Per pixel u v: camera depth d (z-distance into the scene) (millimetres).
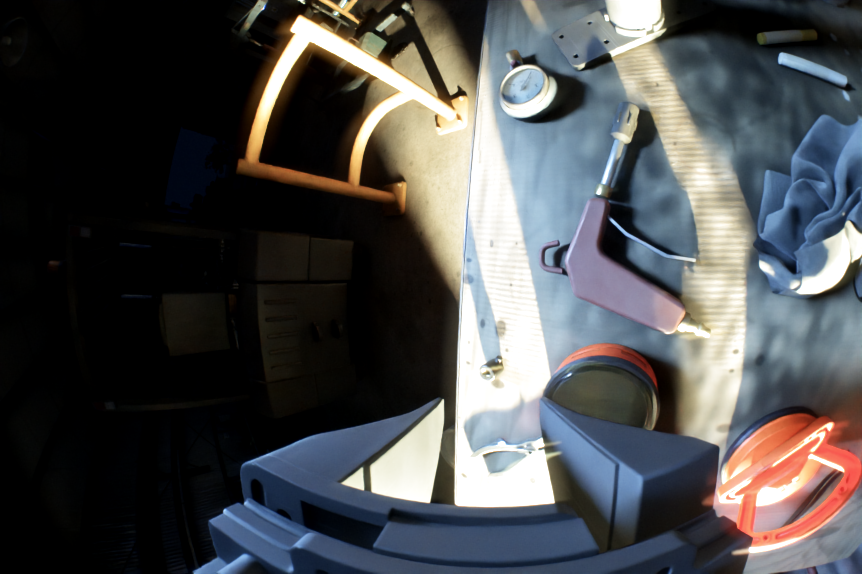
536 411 227
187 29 3797
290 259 1152
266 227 2121
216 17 2572
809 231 95
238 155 10761
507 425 240
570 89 245
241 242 961
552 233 243
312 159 2864
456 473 268
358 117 2246
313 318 1227
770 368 115
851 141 62
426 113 1673
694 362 158
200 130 6278
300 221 2865
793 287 96
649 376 153
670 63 188
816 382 82
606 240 215
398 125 1833
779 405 100
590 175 228
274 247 1069
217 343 967
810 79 101
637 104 207
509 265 263
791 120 120
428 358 1443
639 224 201
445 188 1493
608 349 187
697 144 176
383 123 1959
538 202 254
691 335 164
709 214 168
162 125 5357
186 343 764
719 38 156
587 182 230
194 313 856
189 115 6581
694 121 177
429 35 1831
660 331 166
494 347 262
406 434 52
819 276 77
